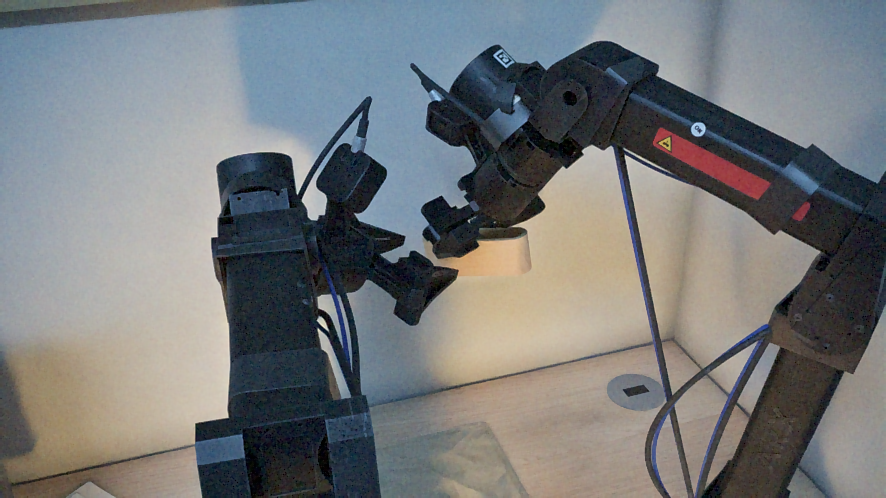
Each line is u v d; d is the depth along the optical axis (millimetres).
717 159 632
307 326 501
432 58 929
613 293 1167
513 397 1126
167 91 857
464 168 1004
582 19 964
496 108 718
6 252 880
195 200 919
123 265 927
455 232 781
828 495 969
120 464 1030
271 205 671
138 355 982
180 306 971
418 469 1010
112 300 941
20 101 818
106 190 884
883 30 784
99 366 973
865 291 593
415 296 710
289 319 507
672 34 1010
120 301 945
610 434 1060
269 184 670
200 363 1013
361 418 422
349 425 420
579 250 1114
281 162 694
